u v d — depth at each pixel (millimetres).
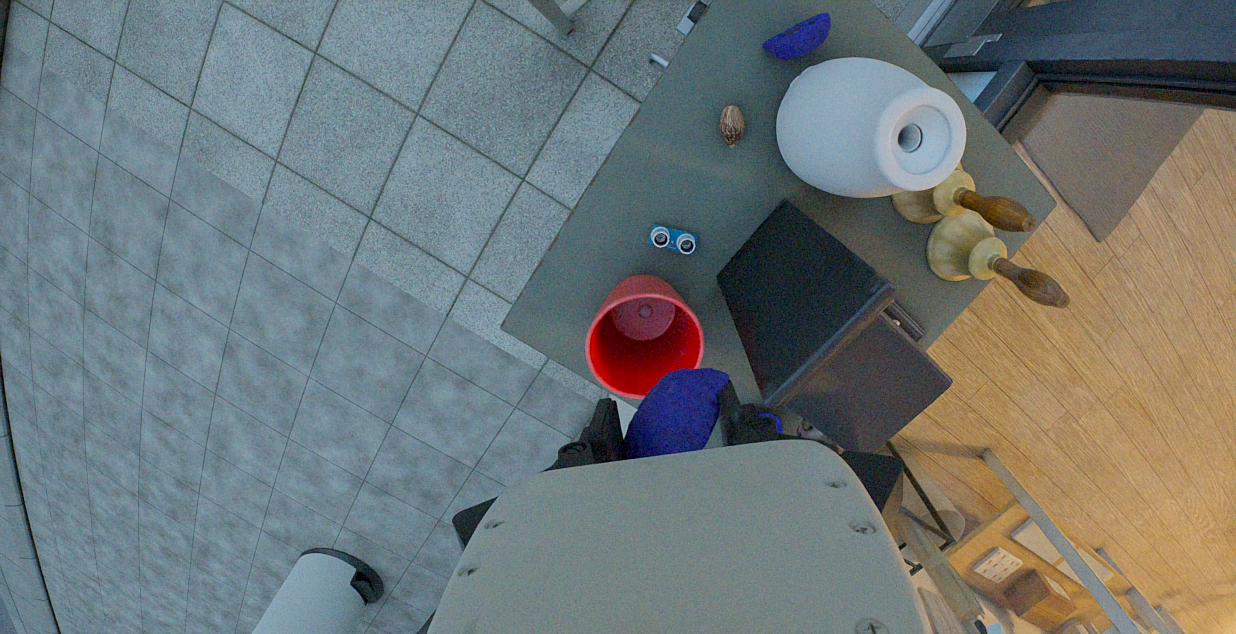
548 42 1029
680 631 72
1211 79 350
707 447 616
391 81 1072
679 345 500
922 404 330
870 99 305
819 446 129
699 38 414
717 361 561
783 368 314
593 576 89
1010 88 632
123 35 996
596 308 538
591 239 504
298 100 1090
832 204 476
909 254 494
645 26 1007
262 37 1019
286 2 984
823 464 118
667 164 467
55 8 946
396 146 1141
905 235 485
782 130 414
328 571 1759
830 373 323
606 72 1055
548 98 1085
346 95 1086
